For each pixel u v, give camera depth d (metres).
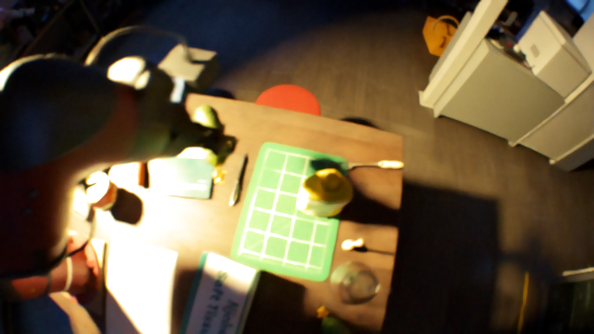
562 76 0.762
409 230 1.242
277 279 0.465
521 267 1.119
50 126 0.081
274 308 0.439
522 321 0.936
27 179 0.074
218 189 0.538
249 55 1.722
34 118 0.068
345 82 1.645
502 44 0.939
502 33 1.016
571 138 1.102
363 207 0.537
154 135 0.192
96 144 0.125
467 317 1.012
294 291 0.456
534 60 0.879
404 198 1.318
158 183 0.533
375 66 1.739
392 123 1.524
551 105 0.973
